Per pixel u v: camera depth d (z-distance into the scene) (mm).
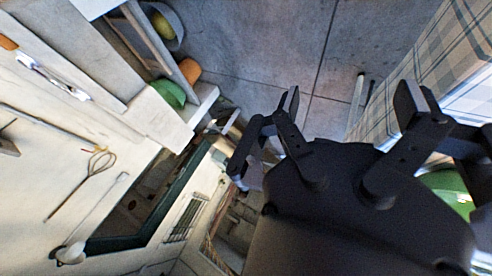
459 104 143
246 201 6987
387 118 223
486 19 118
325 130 1447
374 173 67
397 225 60
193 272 2941
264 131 132
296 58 1001
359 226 63
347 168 80
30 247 1150
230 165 103
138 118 1015
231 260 4983
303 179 78
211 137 1934
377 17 666
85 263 1540
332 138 1494
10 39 572
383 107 242
